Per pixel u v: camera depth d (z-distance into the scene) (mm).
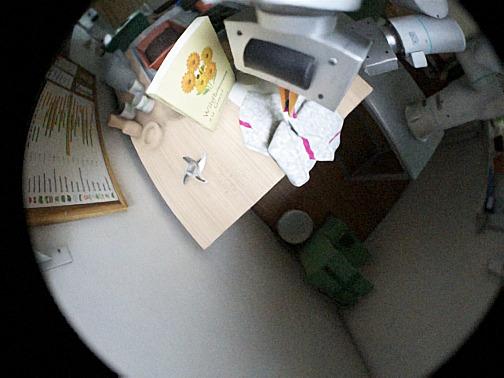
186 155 354
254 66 126
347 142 1107
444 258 371
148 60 302
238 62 153
